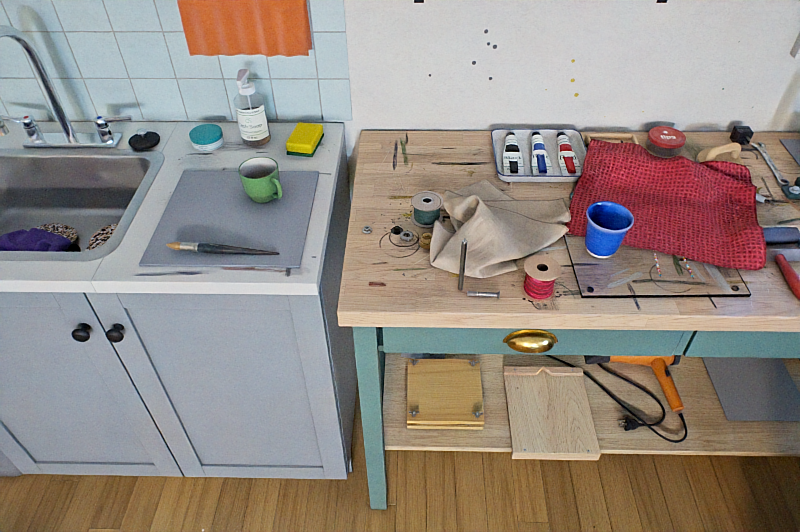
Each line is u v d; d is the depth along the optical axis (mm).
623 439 1564
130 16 1315
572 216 1223
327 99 1443
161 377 1345
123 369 1313
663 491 1712
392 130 1501
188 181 1301
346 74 1398
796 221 1226
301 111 1467
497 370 1724
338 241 1393
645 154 1371
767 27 1303
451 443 1560
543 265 1067
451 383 1642
